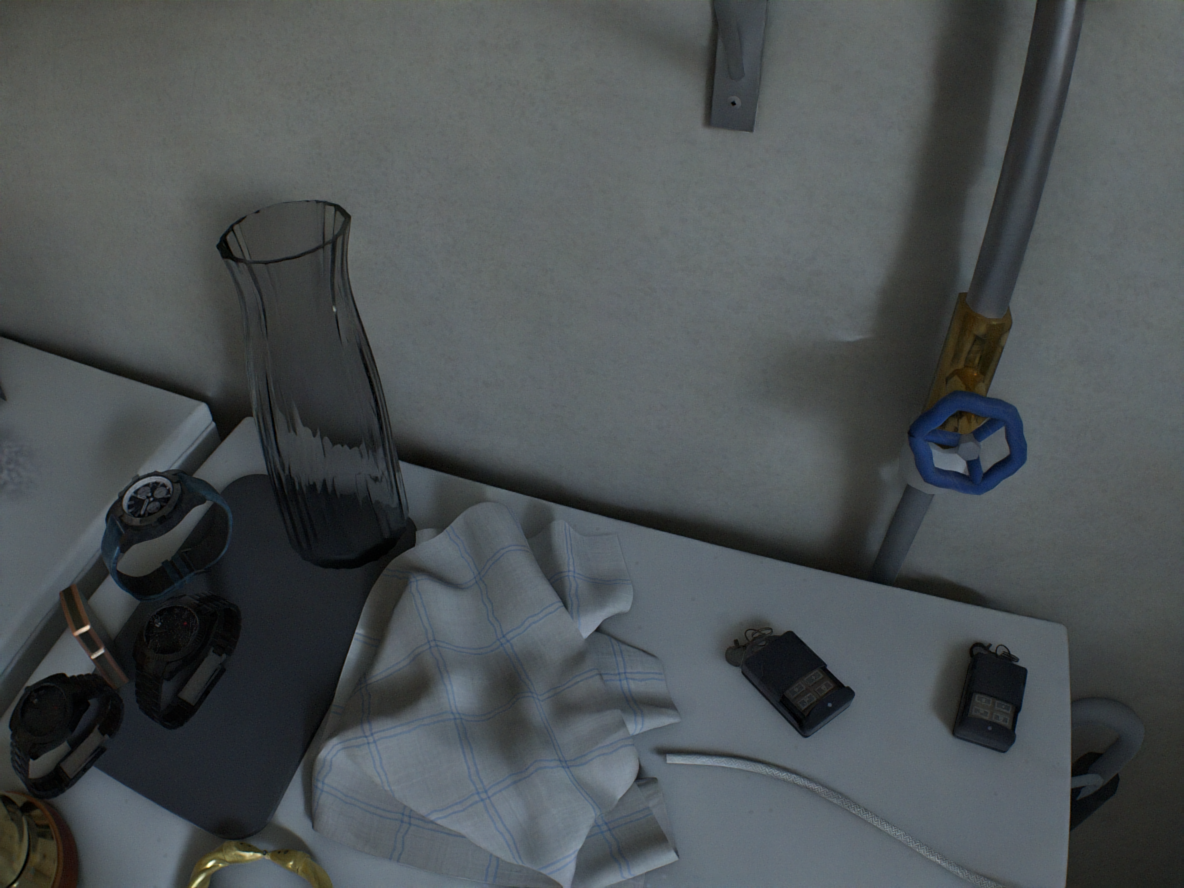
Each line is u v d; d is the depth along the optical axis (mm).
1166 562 450
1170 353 367
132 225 561
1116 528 449
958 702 405
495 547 452
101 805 327
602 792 346
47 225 599
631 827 343
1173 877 718
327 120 450
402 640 404
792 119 370
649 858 325
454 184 454
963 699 399
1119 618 494
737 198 407
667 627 446
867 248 400
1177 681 512
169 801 333
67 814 317
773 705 405
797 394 471
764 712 404
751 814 359
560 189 436
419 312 524
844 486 503
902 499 450
